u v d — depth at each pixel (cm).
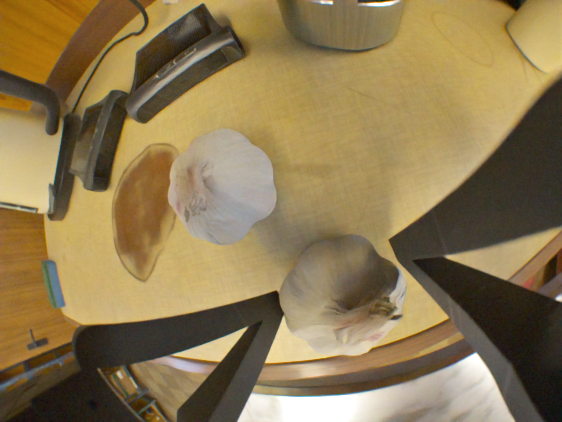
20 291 33.9
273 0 10.5
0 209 30.2
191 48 8.7
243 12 11.1
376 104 8.7
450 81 7.3
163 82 9.6
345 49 8.6
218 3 12.0
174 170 6.6
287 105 9.9
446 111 7.6
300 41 9.8
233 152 6.6
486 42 5.5
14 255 35.6
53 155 13.1
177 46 9.5
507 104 5.7
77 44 14.2
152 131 12.5
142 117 11.4
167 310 11.7
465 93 7.0
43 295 49.4
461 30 6.3
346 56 9.1
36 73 12.0
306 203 9.6
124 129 13.7
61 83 18.9
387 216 8.5
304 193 9.6
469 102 7.0
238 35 11.0
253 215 7.4
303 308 5.6
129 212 12.8
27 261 44.1
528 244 5.3
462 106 7.2
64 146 14.7
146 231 12.2
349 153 9.1
